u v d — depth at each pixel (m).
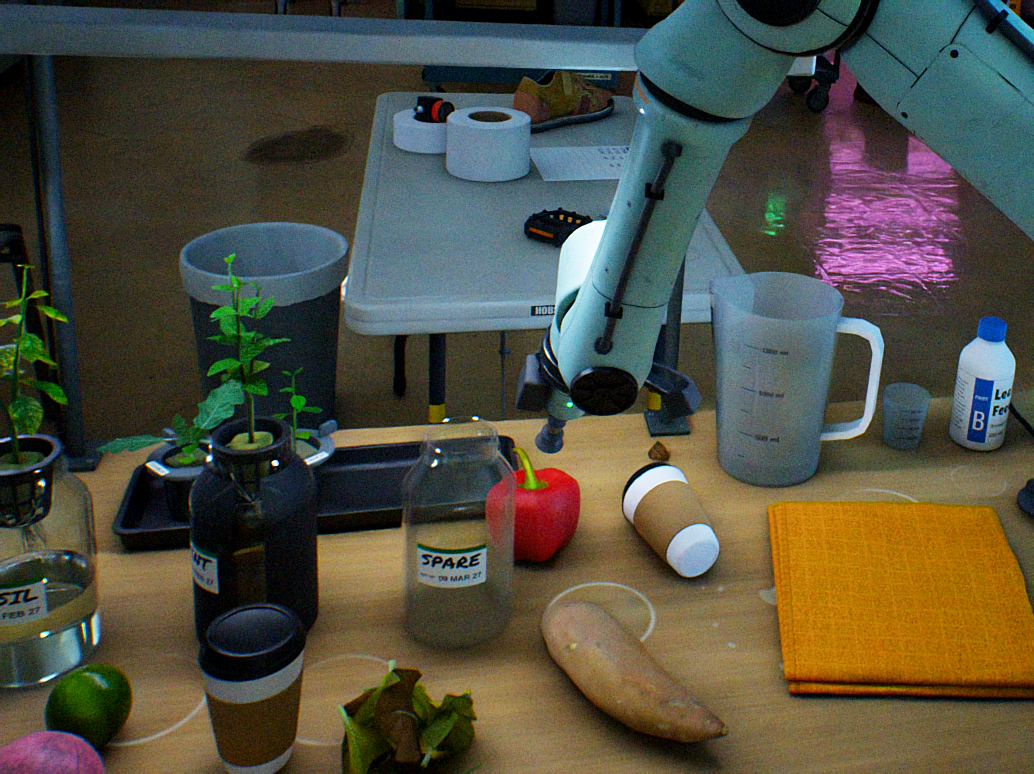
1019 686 0.951
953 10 0.603
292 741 0.816
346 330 3.191
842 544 1.099
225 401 1.095
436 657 0.935
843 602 1.023
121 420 2.668
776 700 0.924
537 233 1.954
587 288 0.819
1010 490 1.246
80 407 1.131
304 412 2.631
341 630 0.954
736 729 0.891
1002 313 3.713
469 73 5.377
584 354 0.821
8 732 0.826
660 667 0.885
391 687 0.815
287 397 2.593
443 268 1.813
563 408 0.975
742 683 0.938
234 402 1.096
